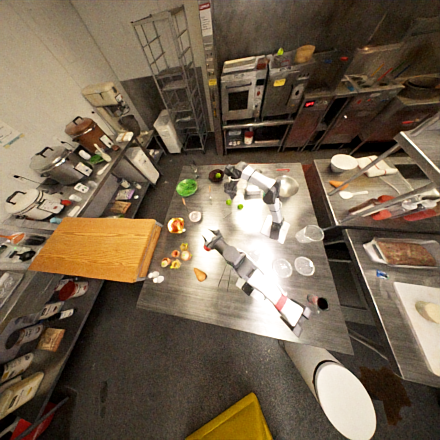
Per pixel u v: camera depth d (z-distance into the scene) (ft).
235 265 1.343
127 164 6.424
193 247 3.055
